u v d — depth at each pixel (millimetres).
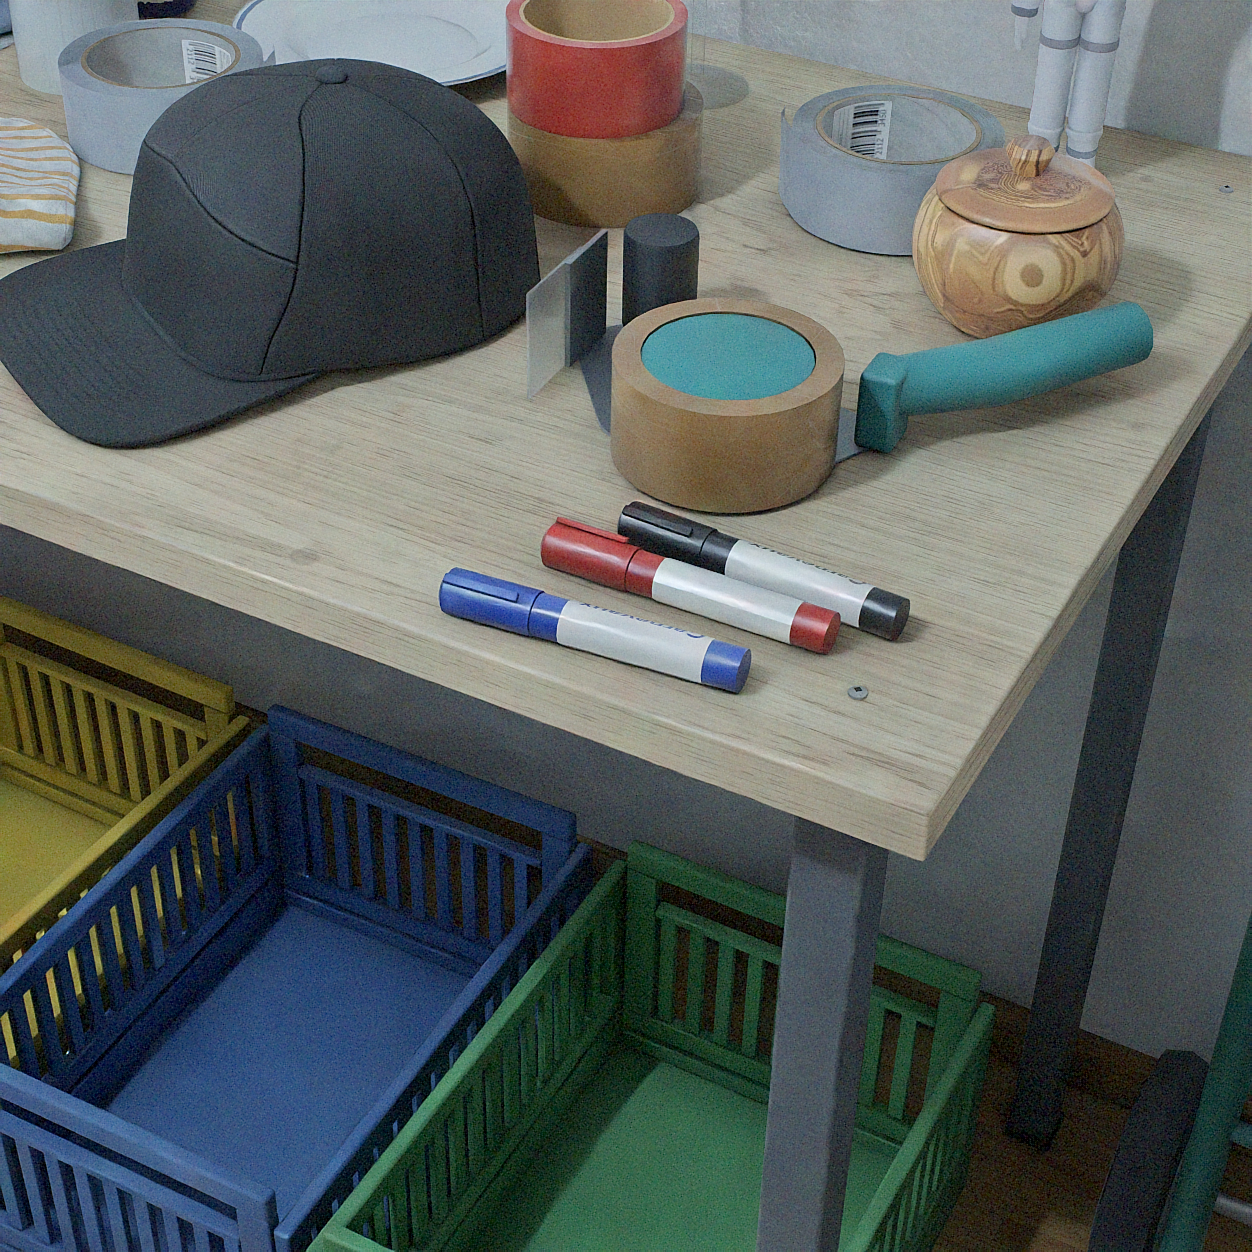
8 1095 1390
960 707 814
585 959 1663
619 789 1757
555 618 831
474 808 1848
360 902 1760
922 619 858
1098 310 978
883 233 1095
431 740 1839
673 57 1093
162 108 1137
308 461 941
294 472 934
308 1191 1349
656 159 1107
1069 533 907
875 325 1046
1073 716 1490
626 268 1009
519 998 1481
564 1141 1617
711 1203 1574
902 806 771
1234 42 1187
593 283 1002
